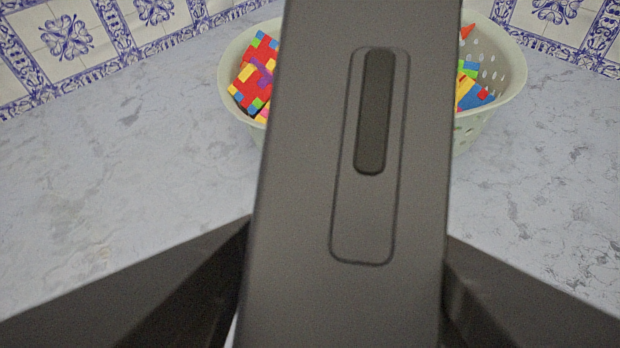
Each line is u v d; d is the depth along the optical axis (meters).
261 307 0.072
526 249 0.307
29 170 0.411
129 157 0.413
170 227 0.347
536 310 0.052
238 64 0.379
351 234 0.071
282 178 0.076
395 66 0.076
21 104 0.475
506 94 0.301
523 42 0.498
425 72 0.076
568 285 0.285
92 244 0.341
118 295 0.057
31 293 0.313
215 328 0.077
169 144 0.422
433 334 0.067
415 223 0.071
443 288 0.068
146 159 0.409
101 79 0.519
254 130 0.325
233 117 0.445
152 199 0.371
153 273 0.064
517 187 0.349
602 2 0.410
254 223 0.075
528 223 0.323
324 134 0.077
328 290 0.071
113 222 0.356
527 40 0.492
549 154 0.372
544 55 0.481
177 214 0.357
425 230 0.070
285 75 0.080
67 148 0.430
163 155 0.411
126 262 0.326
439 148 0.073
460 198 0.345
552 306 0.052
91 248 0.338
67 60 0.482
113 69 0.526
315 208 0.074
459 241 0.077
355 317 0.069
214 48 0.552
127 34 0.513
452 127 0.073
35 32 0.443
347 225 0.072
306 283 0.072
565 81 0.444
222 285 0.079
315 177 0.075
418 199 0.072
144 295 0.057
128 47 0.523
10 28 0.426
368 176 0.073
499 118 0.411
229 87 0.324
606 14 0.413
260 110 0.336
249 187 0.372
